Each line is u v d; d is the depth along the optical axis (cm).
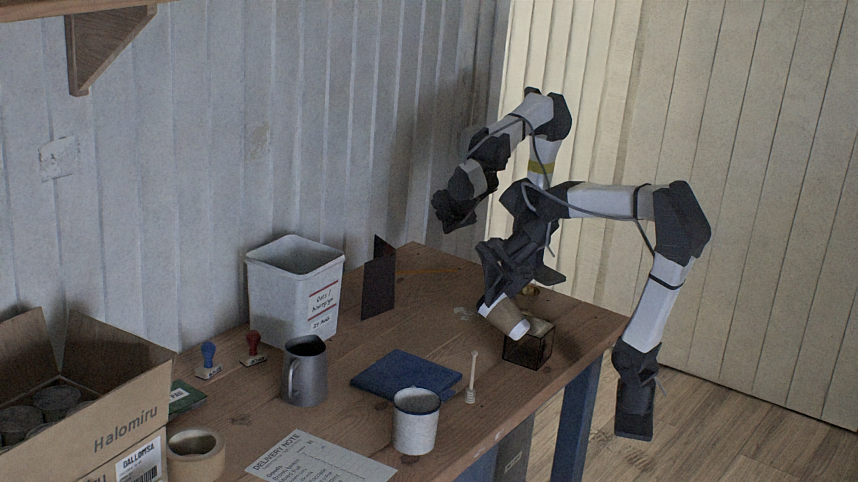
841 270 335.5
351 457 170.2
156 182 179.5
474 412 186.3
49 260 165.0
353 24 213.9
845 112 319.5
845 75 316.2
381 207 242.6
